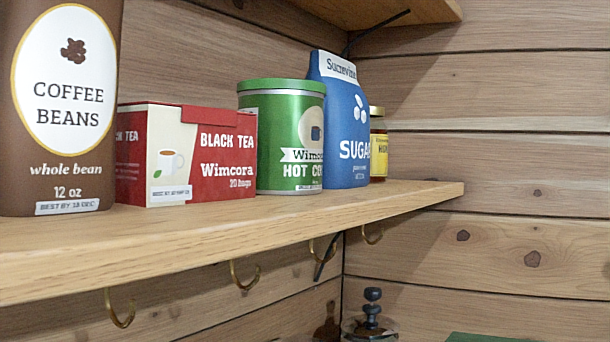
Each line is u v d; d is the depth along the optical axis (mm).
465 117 782
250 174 435
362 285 884
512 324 727
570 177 682
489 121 759
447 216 799
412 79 835
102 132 296
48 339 391
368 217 437
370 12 761
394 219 853
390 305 852
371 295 718
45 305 392
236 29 626
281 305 733
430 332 808
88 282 191
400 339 839
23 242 181
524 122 726
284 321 741
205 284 587
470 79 777
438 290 803
